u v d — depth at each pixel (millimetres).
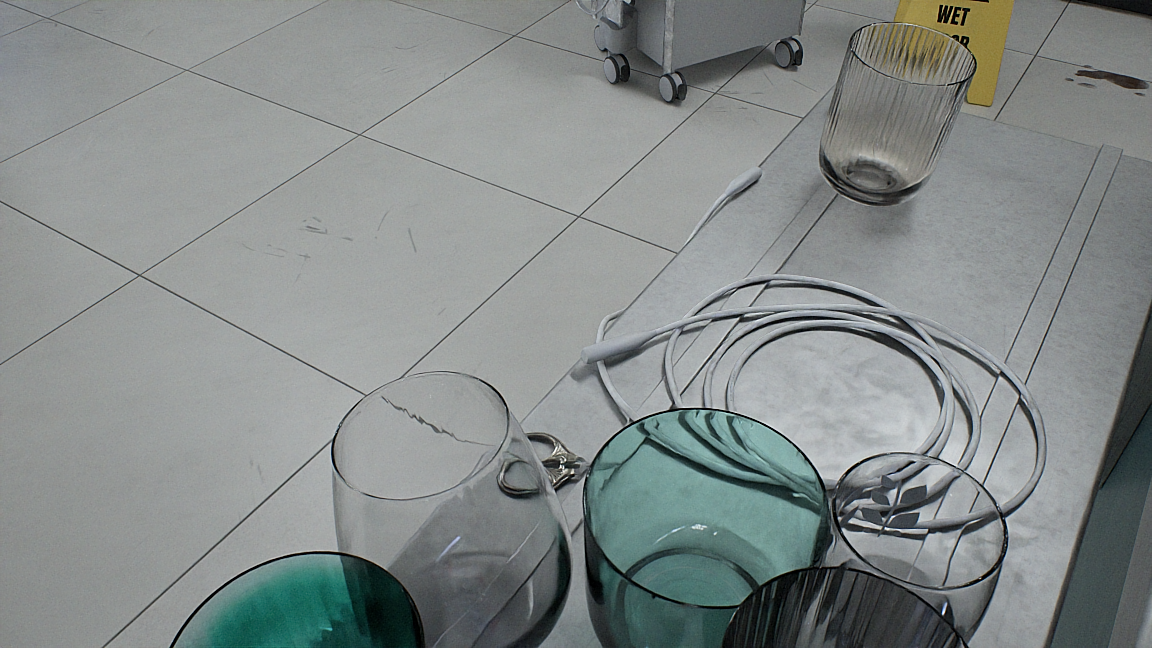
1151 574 347
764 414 480
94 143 2317
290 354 1743
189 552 1420
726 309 536
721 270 568
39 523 1464
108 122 2394
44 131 2365
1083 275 559
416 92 2485
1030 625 390
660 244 1973
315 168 2216
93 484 1520
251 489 1507
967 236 589
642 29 2403
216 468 1541
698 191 2118
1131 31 2685
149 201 2124
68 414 1637
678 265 572
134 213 2090
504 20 2811
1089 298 543
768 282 555
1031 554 415
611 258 1941
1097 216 603
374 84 2522
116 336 1786
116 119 2404
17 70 2618
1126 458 629
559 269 1916
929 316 534
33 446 1583
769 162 656
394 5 2904
